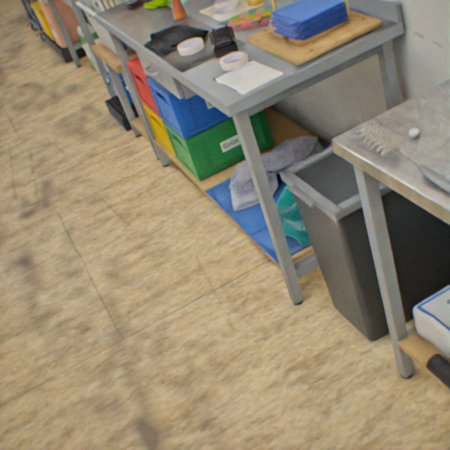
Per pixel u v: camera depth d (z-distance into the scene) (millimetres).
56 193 3893
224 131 3101
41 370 2699
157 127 3489
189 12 2917
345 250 2067
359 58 2217
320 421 2128
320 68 2137
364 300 2200
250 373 2372
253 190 2922
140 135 4183
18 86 5646
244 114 2128
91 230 3453
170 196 3500
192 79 2302
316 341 2404
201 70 2344
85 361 2668
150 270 3031
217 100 2112
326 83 2929
